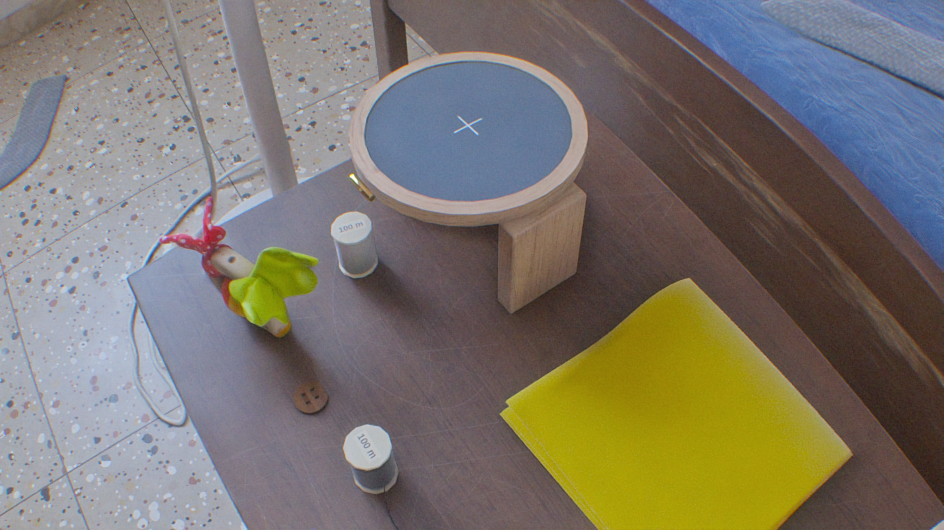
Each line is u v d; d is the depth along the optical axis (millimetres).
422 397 559
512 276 547
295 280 538
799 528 515
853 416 551
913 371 572
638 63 682
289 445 543
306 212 632
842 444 534
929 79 598
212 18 1431
